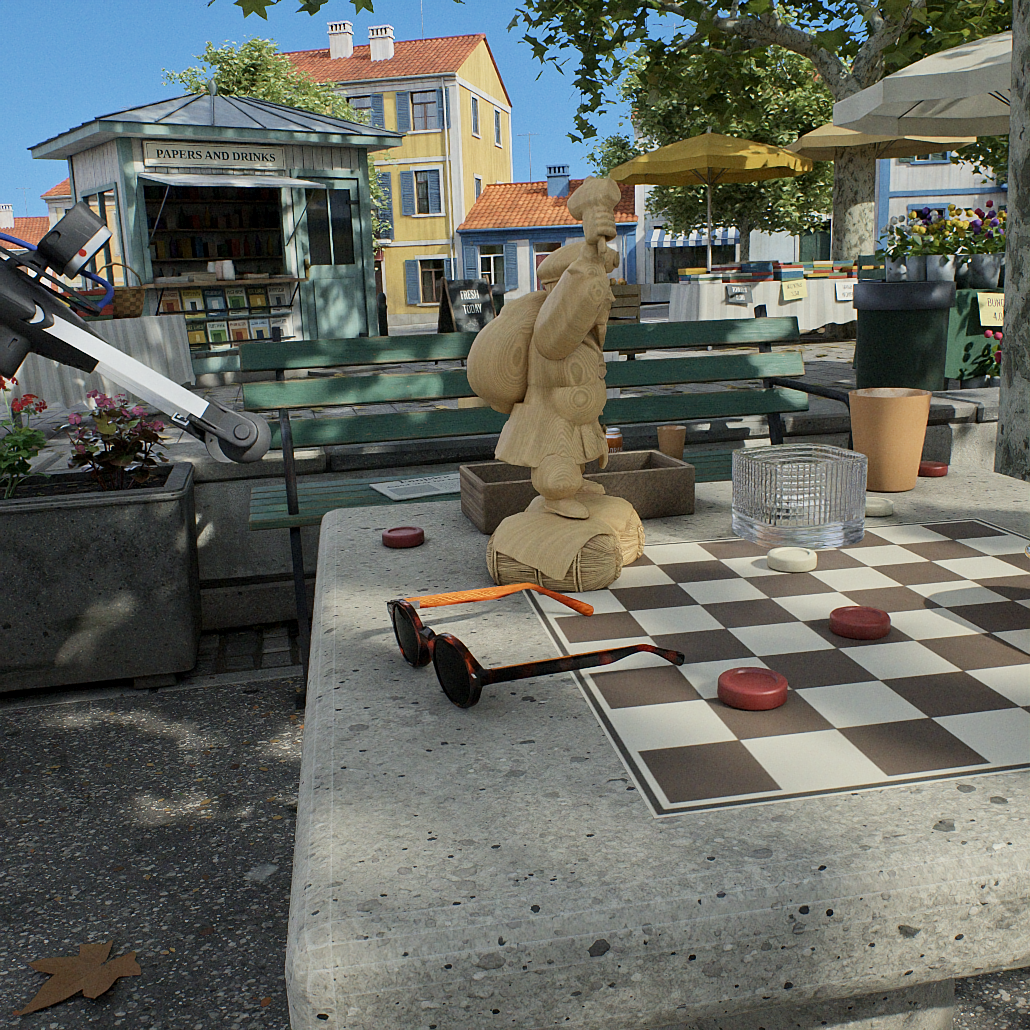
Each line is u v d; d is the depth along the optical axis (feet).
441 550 2.797
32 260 2.397
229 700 7.982
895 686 1.791
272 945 4.999
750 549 2.688
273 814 6.244
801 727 1.648
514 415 2.481
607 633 2.109
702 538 2.820
